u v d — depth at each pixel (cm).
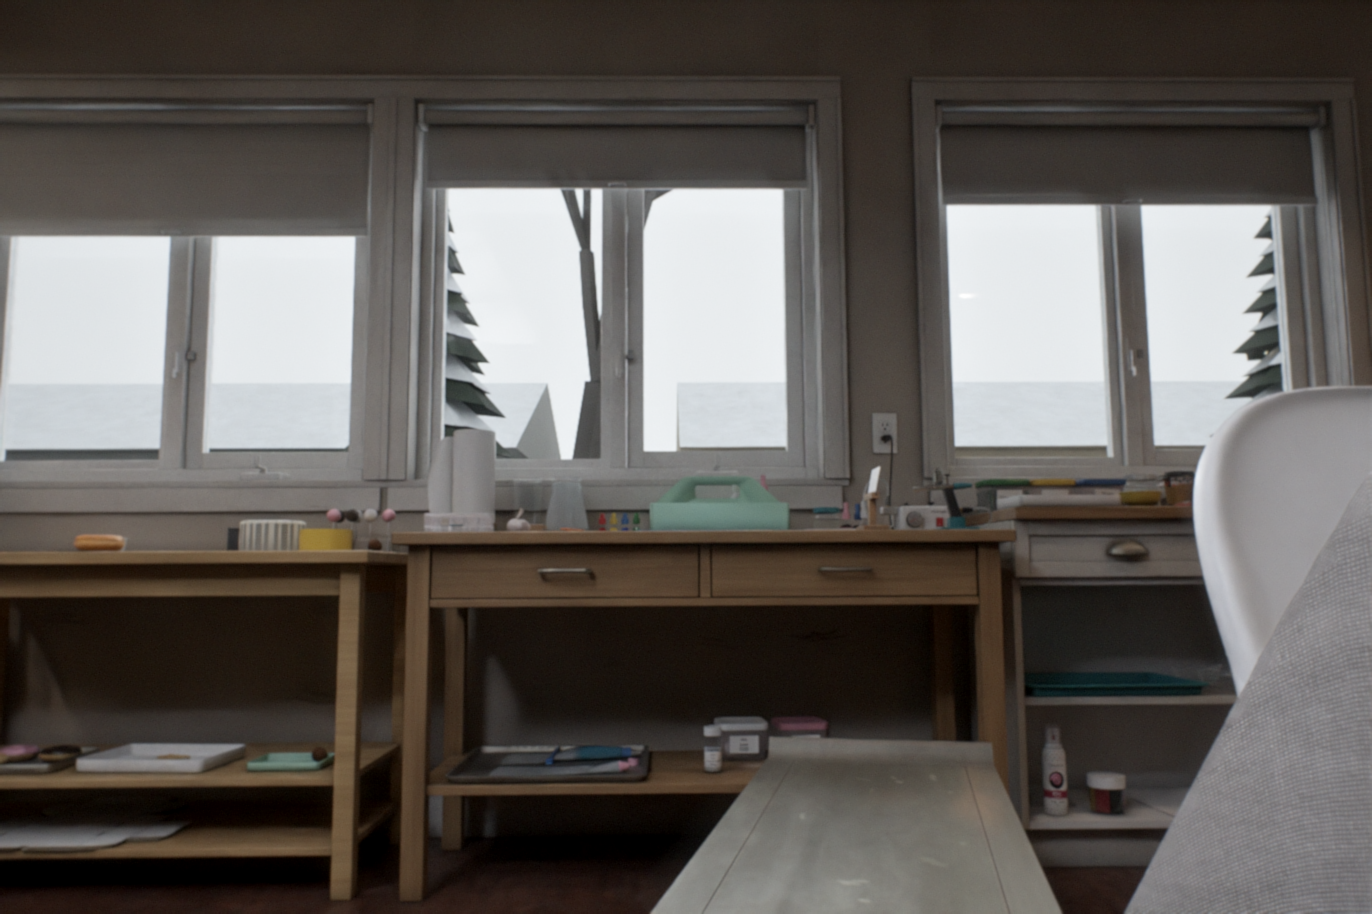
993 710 231.0
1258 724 34.6
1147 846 249.1
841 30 308.3
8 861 258.0
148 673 284.4
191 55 304.1
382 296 295.8
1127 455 306.4
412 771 227.5
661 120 306.2
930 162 303.0
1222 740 35.5
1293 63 309.5
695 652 287.5
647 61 306.2
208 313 309.5
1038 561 250.1
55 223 303.0
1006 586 255.0
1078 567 249.3
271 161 306.4
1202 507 73.2
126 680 284.1
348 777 228.1
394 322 295.0
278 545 243.8
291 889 233.6
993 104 307.8
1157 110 312.4
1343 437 79.6
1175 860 36.5
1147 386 311.7
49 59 303.2
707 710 285.8
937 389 295.6
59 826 245.1
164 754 257.9
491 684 285.7
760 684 286.9
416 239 303.3
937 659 273.6
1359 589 32.6
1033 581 250.7
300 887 235.1
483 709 284.9
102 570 234.2
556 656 286.8
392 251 296.8
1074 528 250.4
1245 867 34.7
